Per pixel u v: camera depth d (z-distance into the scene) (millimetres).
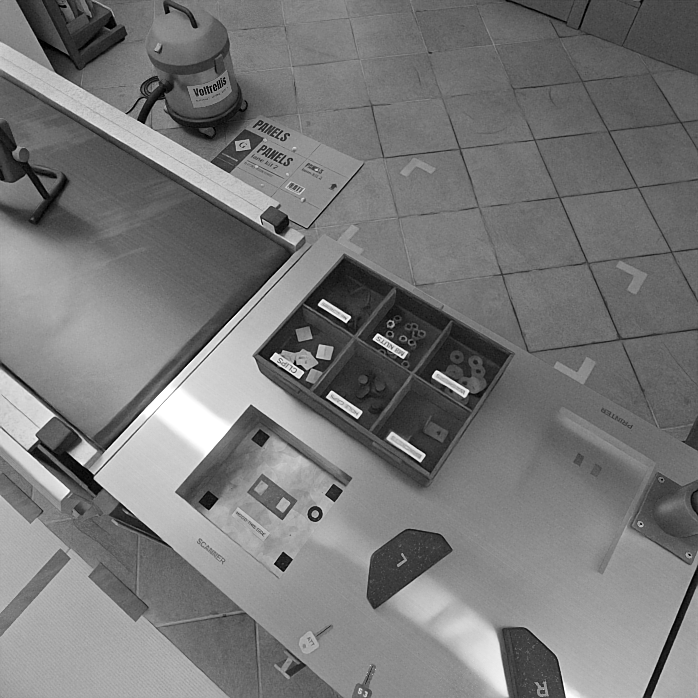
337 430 874
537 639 711
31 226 1078
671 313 1954
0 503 1677
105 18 2626
